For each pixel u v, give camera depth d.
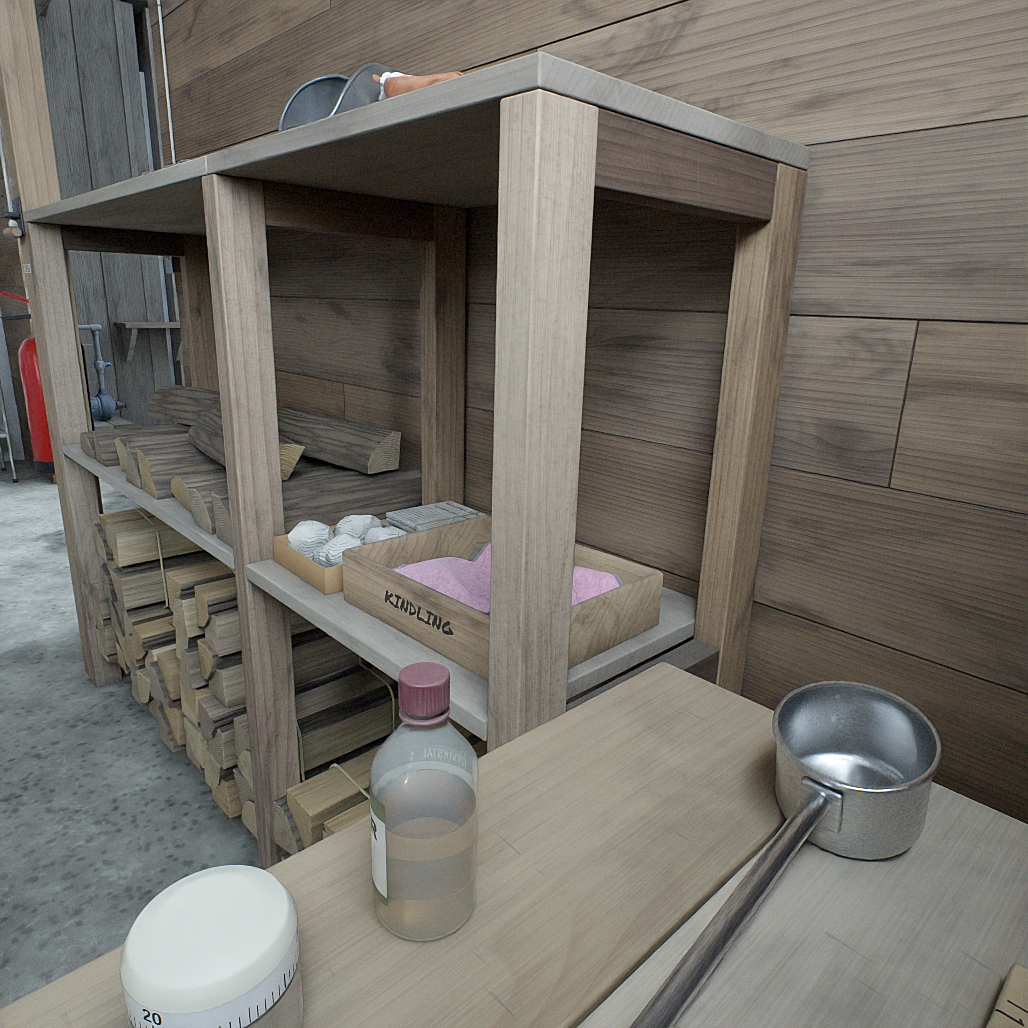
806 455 0.899
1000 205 0.710
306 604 0.983
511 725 0.691
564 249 0.589
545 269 0.579
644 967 0.324
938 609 0.815
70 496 1.980
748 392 0.853
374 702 1.495
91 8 4.616
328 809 1.145
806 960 0.330
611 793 0.438
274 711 1.216
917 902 0.364
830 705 0.440
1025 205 0.695
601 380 1.118
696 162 0.685
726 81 0.893
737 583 0.931
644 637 0.914
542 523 0.645
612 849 0.393
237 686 1.408
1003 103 0.696
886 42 0.759
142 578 1.764
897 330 0.799
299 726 1.384
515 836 0.400
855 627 0.888
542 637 0.681
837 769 0.445
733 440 0.878
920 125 0.750
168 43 2.077
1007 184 0.703
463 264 1.279
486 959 0.325
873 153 0.784
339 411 1.716
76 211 1.510
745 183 0.748
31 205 1.815
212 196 0.980
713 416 0.985
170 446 1.518
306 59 1.564
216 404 1.759
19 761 1.801
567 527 0.670
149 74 4.948
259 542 1.129
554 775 0.453
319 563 1.045
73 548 2.049
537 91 0.537
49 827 1.585
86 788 1.712
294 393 1.869
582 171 0.583
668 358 1.022
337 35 1.467
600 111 0.585
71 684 2.158
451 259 1.259
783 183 0.794
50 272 1.836
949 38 0.719
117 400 5.221
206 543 1.232
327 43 1.497
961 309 0.749
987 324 0.736
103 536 1.833
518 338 0.595
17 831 1.570
